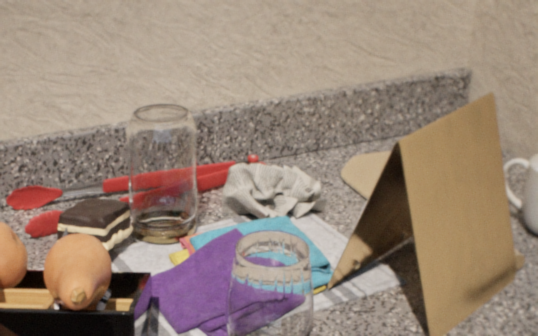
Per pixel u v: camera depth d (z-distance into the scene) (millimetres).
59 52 1279
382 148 1481
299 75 1431
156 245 1220
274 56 1402
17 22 1241
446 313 1050
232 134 1405
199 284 1109
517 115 1449
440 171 1031
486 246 1100
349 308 1096
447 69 1528
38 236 1240
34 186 1302
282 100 1415
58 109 1312
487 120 1091
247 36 1372
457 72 1513
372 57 1466
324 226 1260
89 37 1285
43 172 1319
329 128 1464
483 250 1096
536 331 1054
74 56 1289
